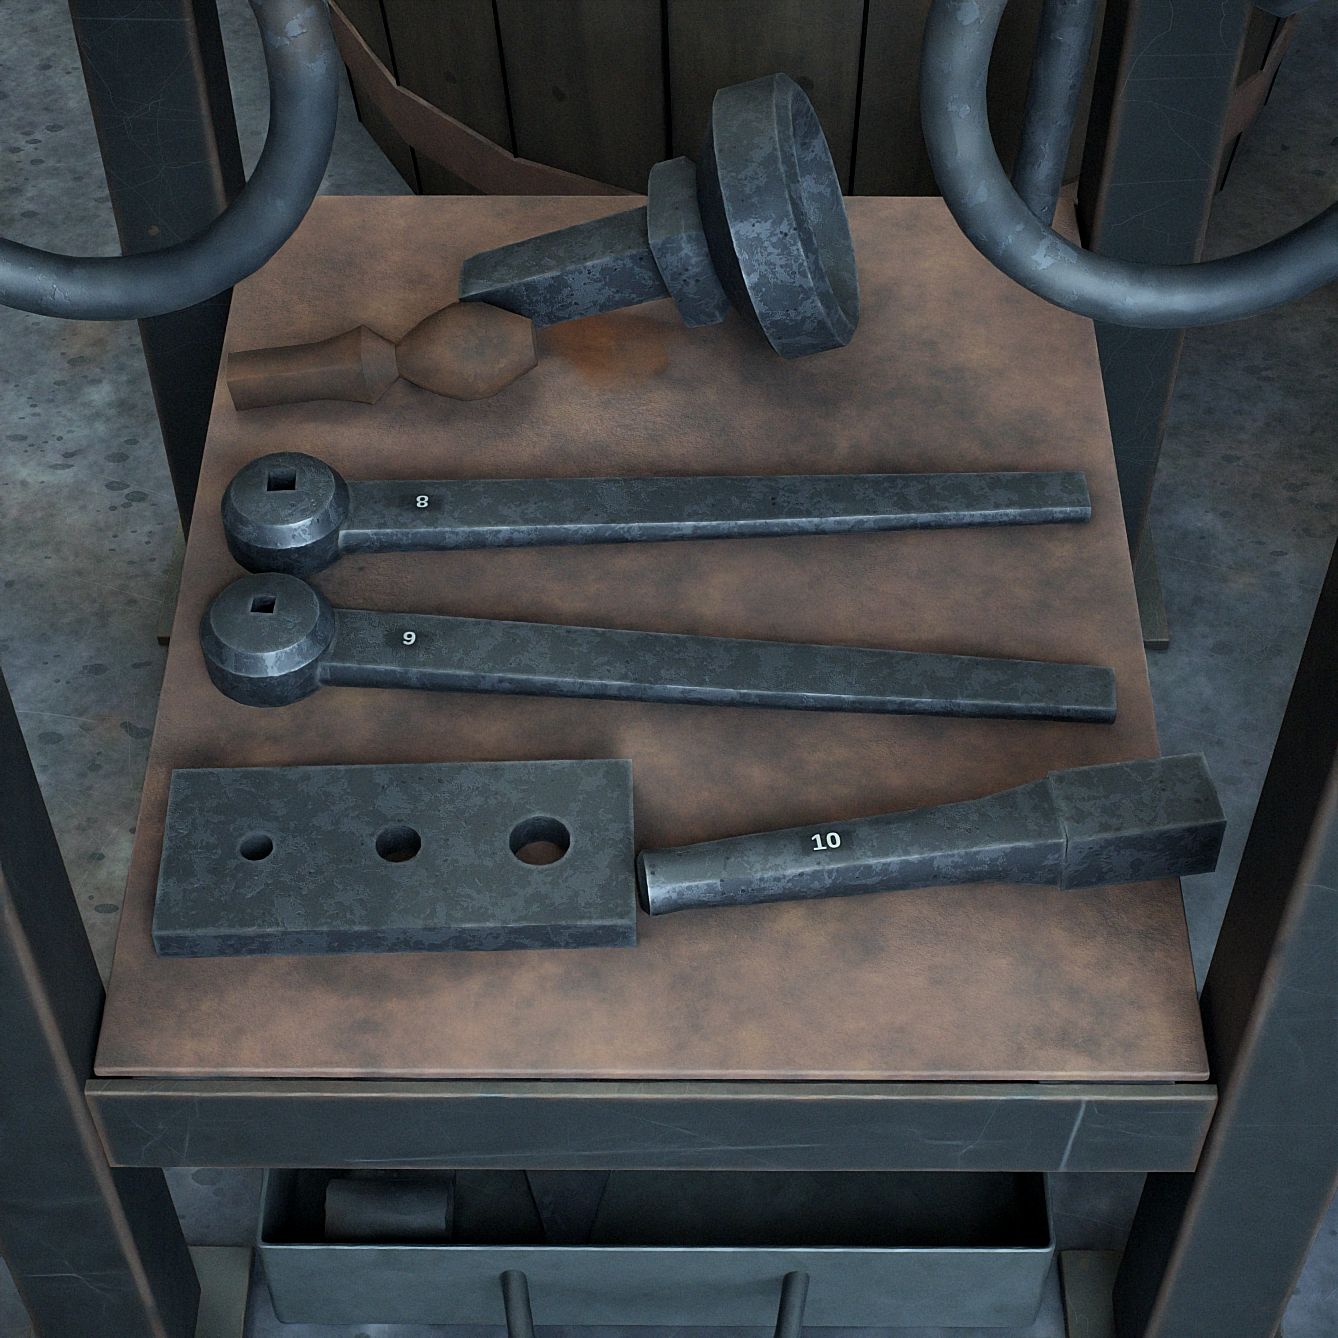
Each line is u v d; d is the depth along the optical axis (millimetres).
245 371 802
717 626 751
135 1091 651
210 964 672
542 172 1083
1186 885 925
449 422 808
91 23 792
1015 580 763
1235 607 1015
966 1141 667
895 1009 663
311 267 858
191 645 746
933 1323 808
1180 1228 700
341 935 667
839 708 725
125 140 827
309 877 676
